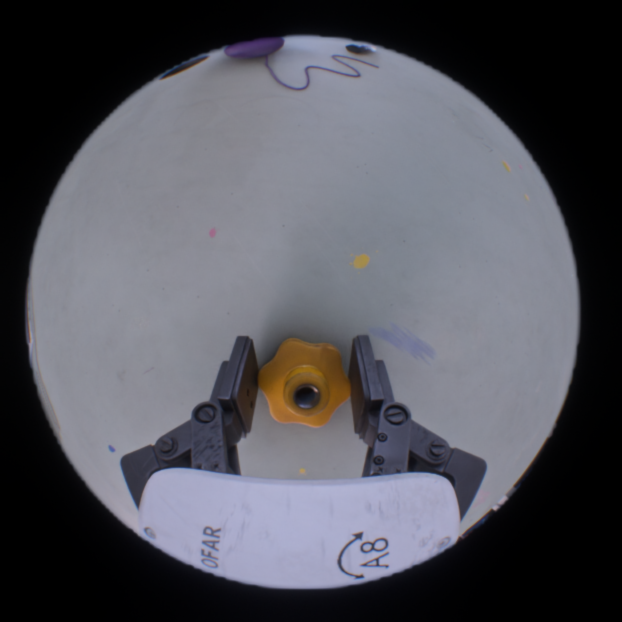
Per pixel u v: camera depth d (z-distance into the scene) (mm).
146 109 148
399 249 146
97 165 144
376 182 147
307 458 139
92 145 146
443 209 148
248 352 114
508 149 156
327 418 124
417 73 158
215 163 146
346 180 147
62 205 142
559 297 149
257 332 142
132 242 142
